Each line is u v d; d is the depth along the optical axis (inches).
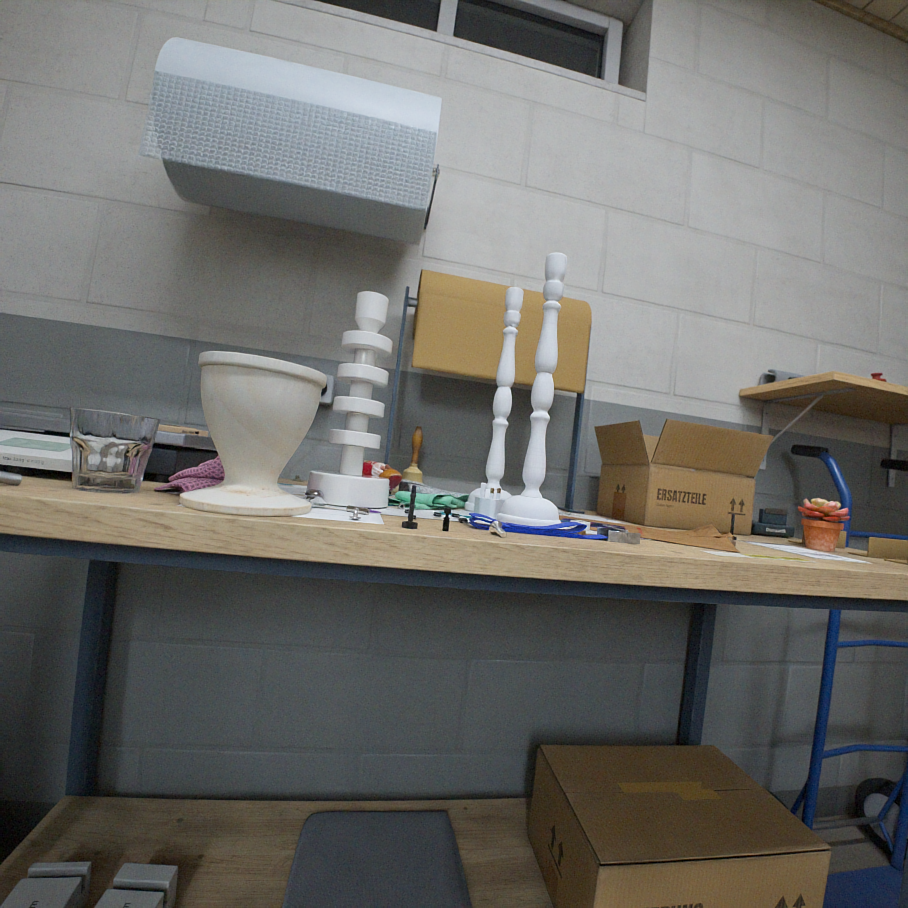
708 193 49.38
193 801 36.17
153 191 39.02
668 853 26.84
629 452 36.00
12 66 36.93
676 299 48.32
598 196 46.87
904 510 53.84
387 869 31.57
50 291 37.38
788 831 29.43
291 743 40.33
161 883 26.23
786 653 50.18
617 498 37.55
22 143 37.05
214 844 32.36
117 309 38.42
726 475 35.10
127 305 38.50
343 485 22.88
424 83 43.69
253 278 40.48
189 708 38.82
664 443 33.25
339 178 30.01
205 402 17.37
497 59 45.13
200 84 28.47
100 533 15.17
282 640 40.37
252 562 17.91
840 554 28.09
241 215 40.36
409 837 34.70
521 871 33.36
